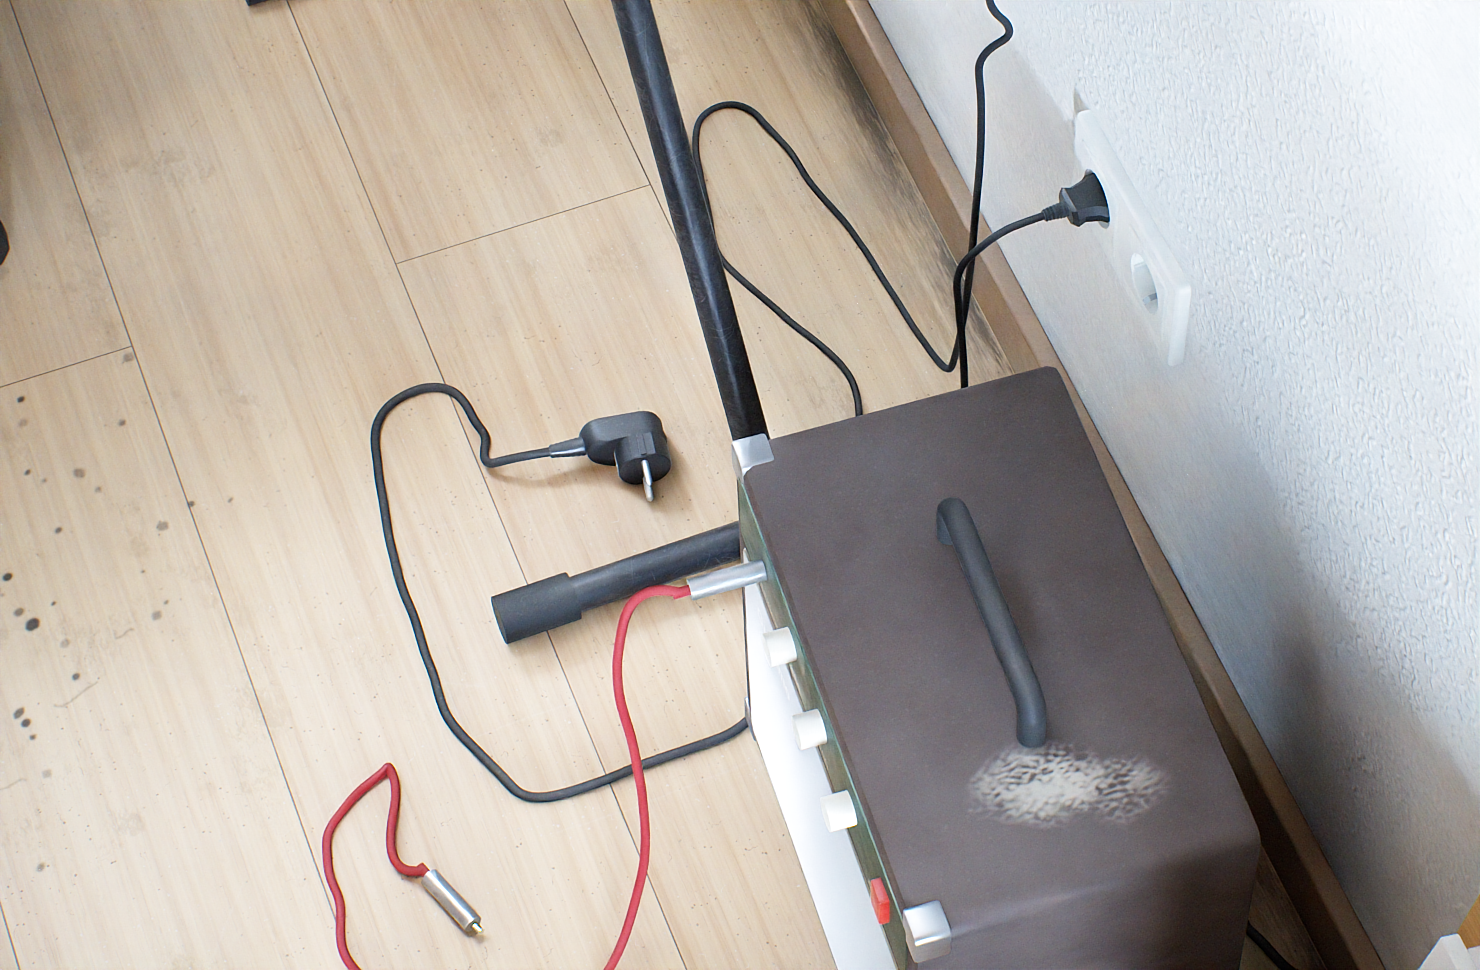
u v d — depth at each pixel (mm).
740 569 2161
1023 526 2138
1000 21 2182
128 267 2650
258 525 2521
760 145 2716
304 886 2360
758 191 2691
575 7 2795
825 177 2699
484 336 2614
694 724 2430
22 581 2494
